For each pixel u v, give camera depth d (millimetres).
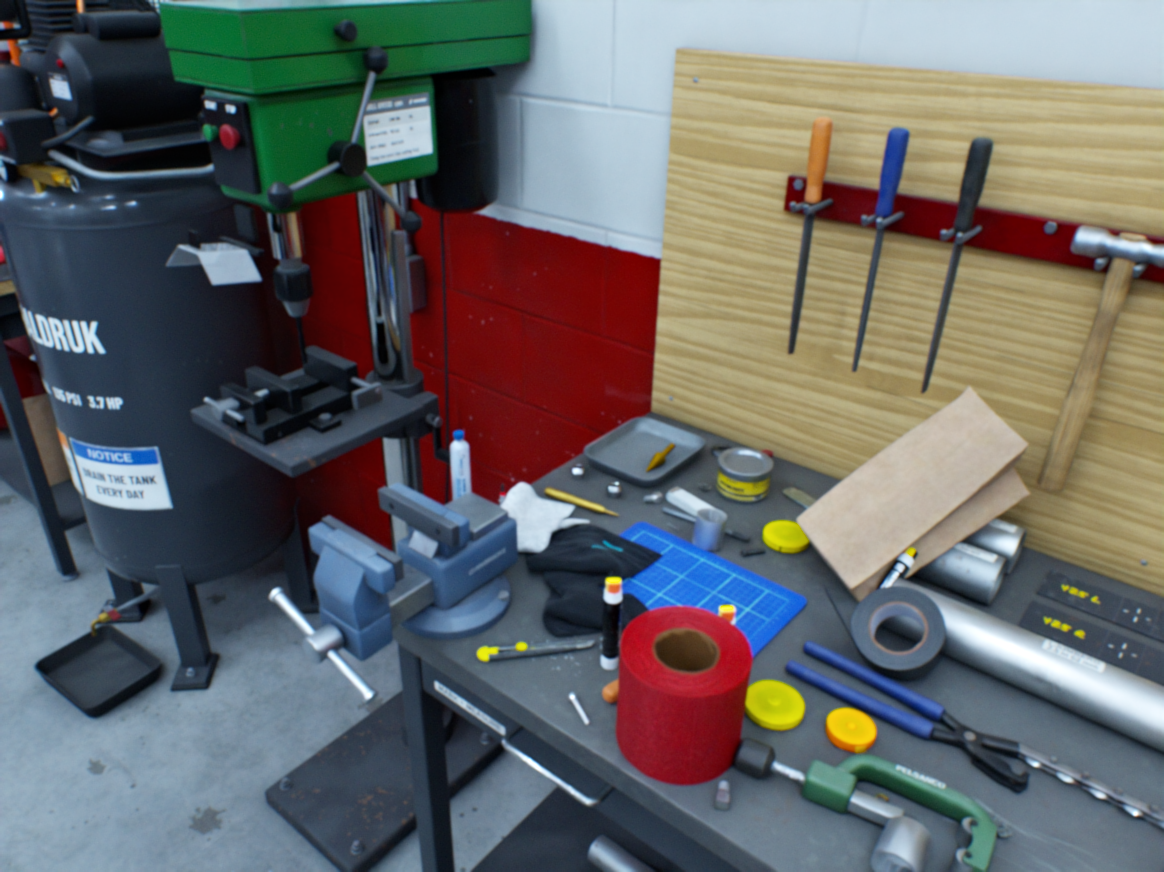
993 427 1110
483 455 2000
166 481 1999
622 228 1515
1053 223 1060
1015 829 848
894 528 1114
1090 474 1155
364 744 2018
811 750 929
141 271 1775
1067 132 1029
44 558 2686
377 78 1261
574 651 1055
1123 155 1002
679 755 867
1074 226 1049
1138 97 974
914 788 863
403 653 1219
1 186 1743
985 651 1004
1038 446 1184
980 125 1084
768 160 1277
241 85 1135
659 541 1246
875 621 1043
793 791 883
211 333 1912
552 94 1504
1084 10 993
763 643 1065
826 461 1404
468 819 1901
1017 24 1039
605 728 952
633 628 913
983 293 1155
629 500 1344
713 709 840
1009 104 1056
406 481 1677
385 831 1821
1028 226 1081
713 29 1279
